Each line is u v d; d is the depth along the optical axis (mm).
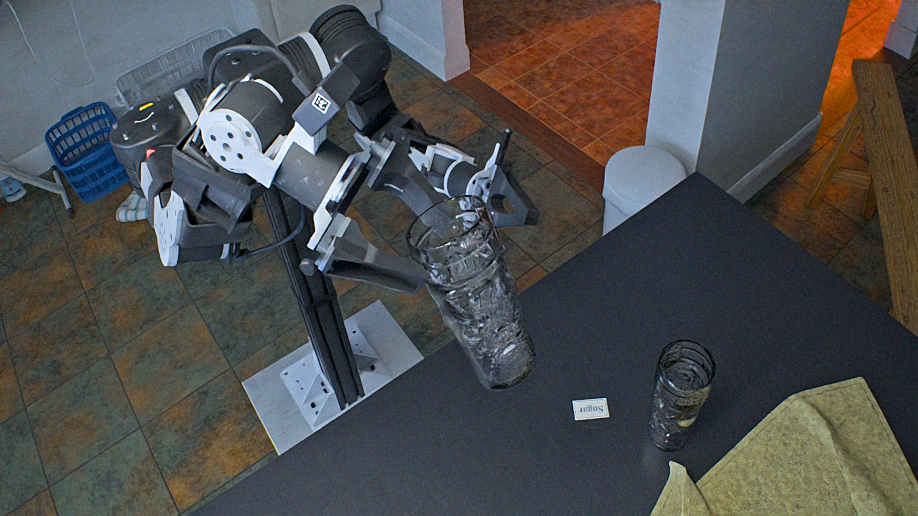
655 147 2011
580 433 981
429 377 1065
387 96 1087
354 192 596
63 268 2466
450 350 1095
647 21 3245
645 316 1106
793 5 1913
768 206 2382
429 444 990
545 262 2296
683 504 869
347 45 943
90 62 2536
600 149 2647
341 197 567
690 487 884
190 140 607
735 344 1055
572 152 2647
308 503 942
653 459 944
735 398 993
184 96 876
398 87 3025
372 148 613
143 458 1921
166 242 714
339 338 1307
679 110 1976
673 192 1286
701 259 1173
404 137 1064
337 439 1006
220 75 874
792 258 1157
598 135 2703
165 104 879
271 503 945
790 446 928
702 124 1925
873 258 2185
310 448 999
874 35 3080
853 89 2797
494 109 2863
